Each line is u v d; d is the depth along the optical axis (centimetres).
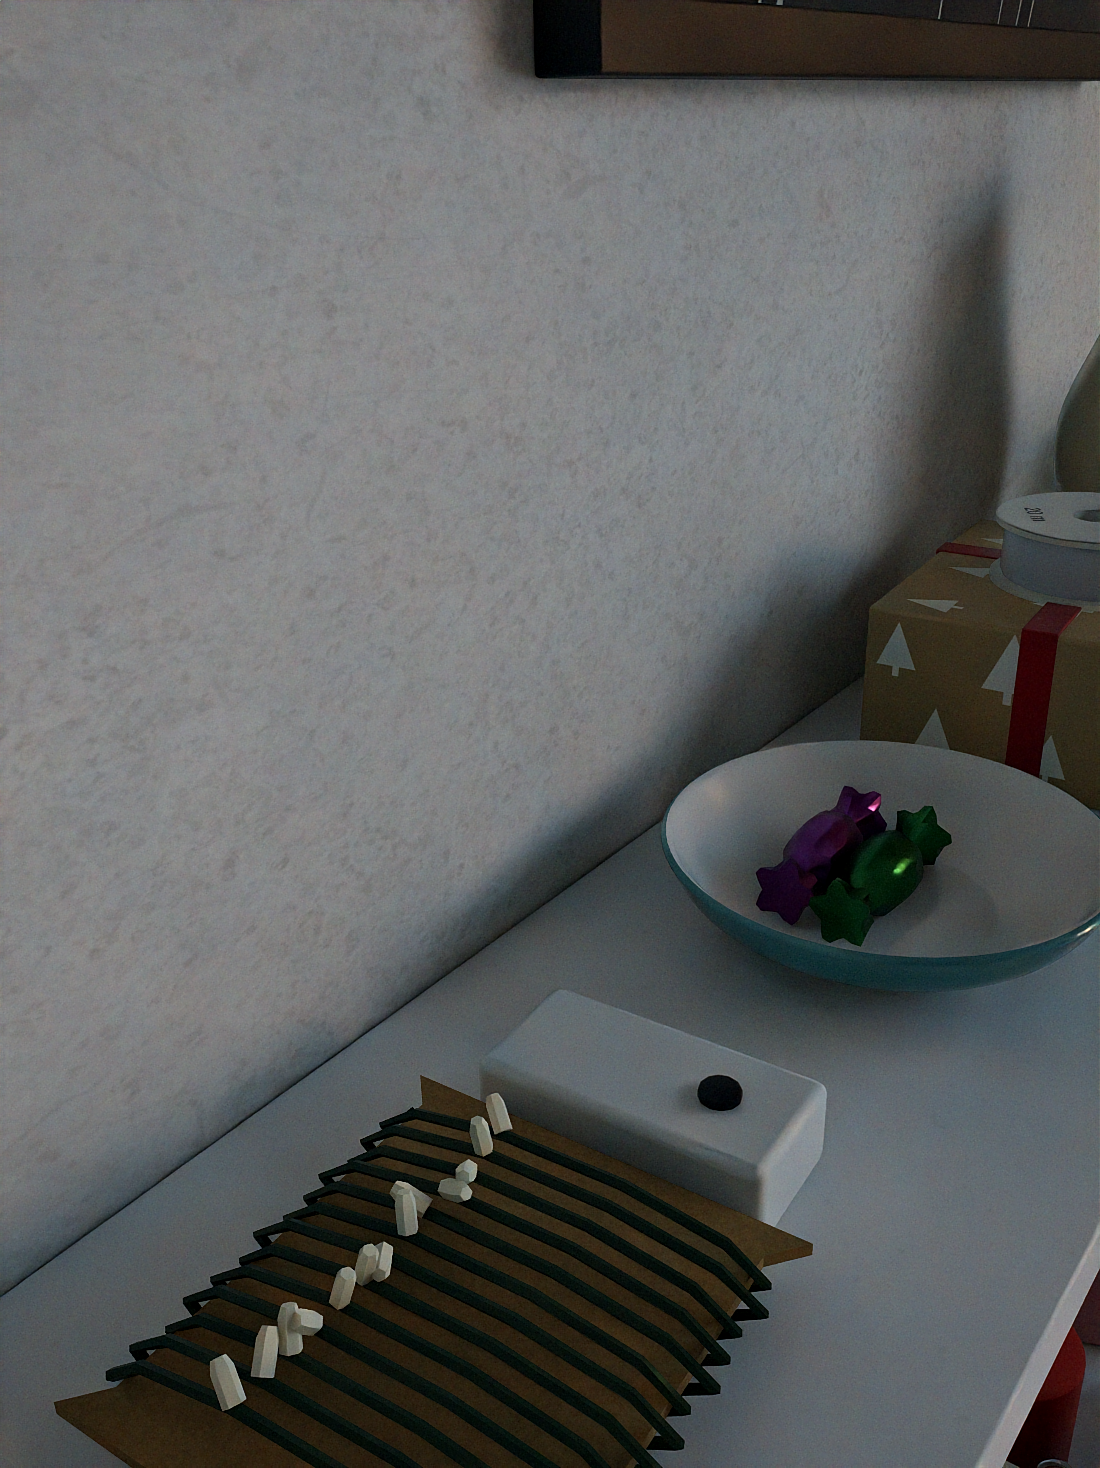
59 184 23.6
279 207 27.5
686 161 38.6
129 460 26.0
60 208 23.7
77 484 25.2
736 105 40.0
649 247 38.2
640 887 42.2
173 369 26.4
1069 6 55.1
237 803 30.4
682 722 46.2
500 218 32.9
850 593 55.0
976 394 61.1
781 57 37.7
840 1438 24.6
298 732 31.4
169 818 28.9
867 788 44.0
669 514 42.3
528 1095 30.7
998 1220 29.3
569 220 35.0
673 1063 31.0
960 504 62.7
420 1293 26.0
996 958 33.0
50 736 26.1
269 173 27.1
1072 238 66.6
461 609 35.2
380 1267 24.9
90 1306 27.8
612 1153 29.8
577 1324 24.2
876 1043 34.9
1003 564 49.7
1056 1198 29.8
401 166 29.9
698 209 39.7
